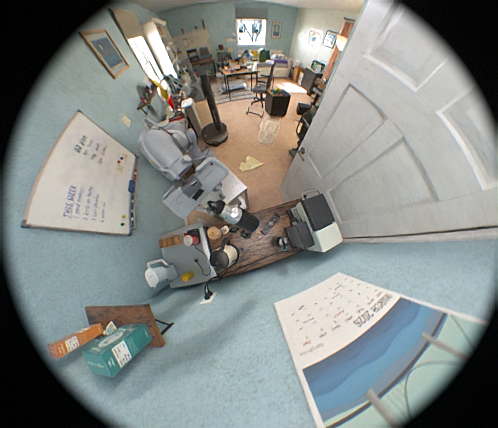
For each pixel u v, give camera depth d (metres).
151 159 0.190
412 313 0.081
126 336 0.124
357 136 0.396
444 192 0.137
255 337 0.204
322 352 0.115
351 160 0.486
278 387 0.081
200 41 1.619
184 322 0.305
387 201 0.360
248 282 0.615
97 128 0.366
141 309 0.197
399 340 0.064
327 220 0.544
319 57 1.797
